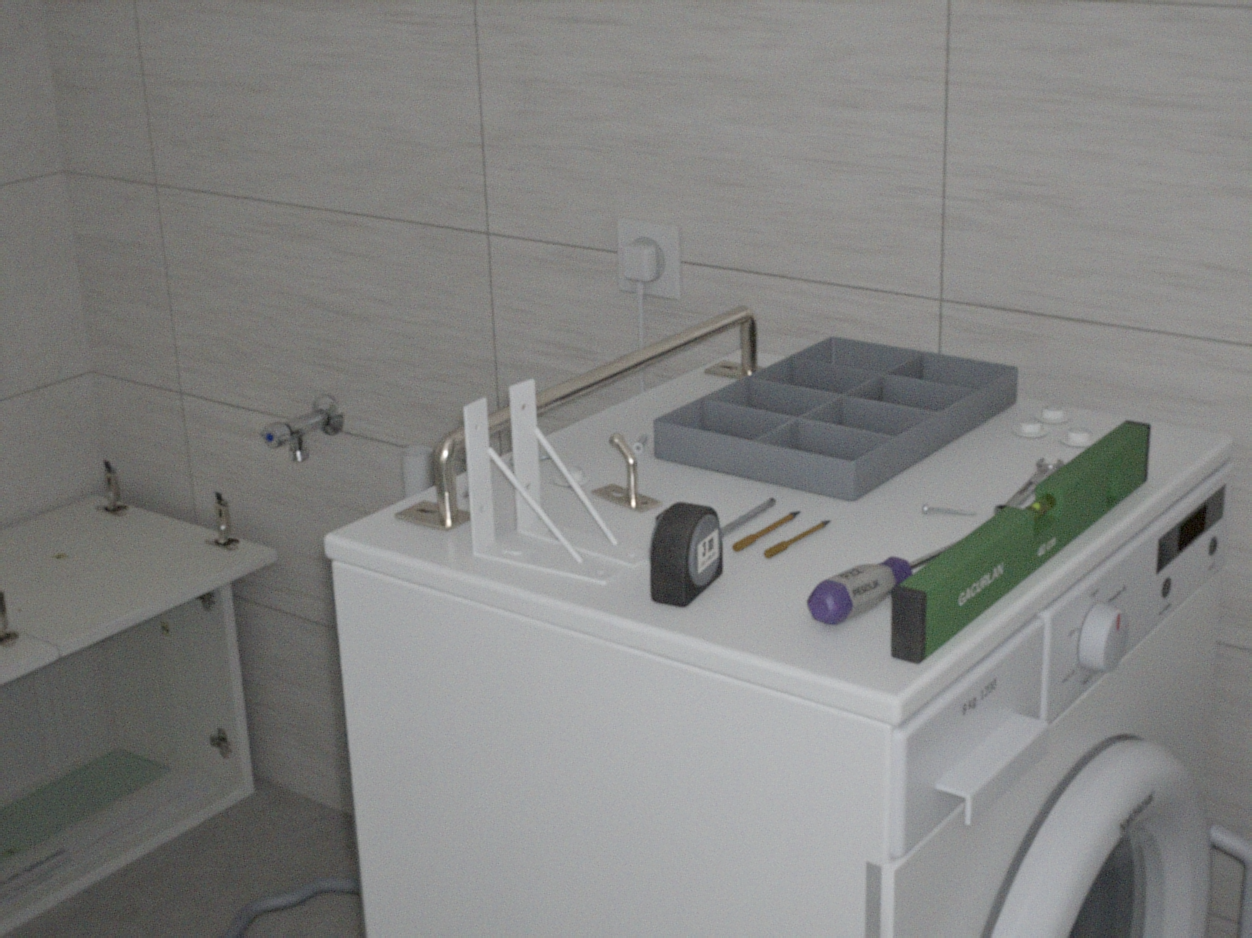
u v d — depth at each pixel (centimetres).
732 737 128.5
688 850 134.3
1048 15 173.3
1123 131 172.2
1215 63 165.3
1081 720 146.4
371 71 227.0
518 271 222.2
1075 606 139.9
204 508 272.7
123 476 282.5
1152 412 178.7
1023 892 138.4
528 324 223.7
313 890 252.7
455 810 148.7
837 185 192.3
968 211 184.2
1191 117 168.0
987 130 180.4
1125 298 176.9
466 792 147.2
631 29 202.1
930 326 190.6
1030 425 164.5
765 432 163.8
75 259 273.5
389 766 152.1
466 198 223.8
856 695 121.0
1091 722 148.3
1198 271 171.8
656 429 161.3
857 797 123.4
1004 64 177.3
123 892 256.1
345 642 150.8
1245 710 182.0
